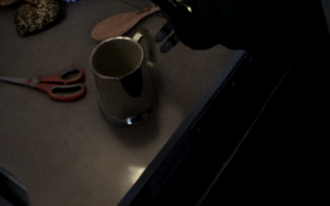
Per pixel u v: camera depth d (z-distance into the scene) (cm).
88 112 78.8
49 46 89.5
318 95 180.6
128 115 74.6
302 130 171.6
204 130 90.6
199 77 81.2
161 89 80.3
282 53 29.8
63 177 71.5
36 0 92.3
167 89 80.2
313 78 186.0
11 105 81.4
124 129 76.0
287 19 26.6
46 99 81.4
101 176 71.1
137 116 75.3
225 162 95.4
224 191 136.0
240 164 138.4
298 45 26.2
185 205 105.1
